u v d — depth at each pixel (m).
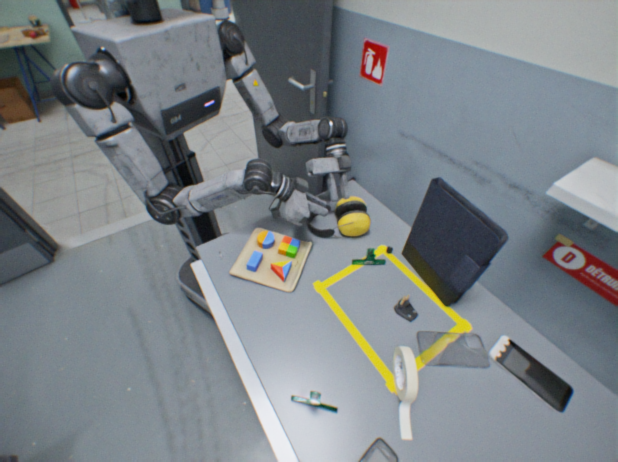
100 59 0.630
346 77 1.371
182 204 0.784
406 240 0.775
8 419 1.284
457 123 0.989
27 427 1.264
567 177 0.657
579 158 0.744
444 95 0.989
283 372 0.601
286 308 0.701
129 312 1.640
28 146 2.845
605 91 0.656
